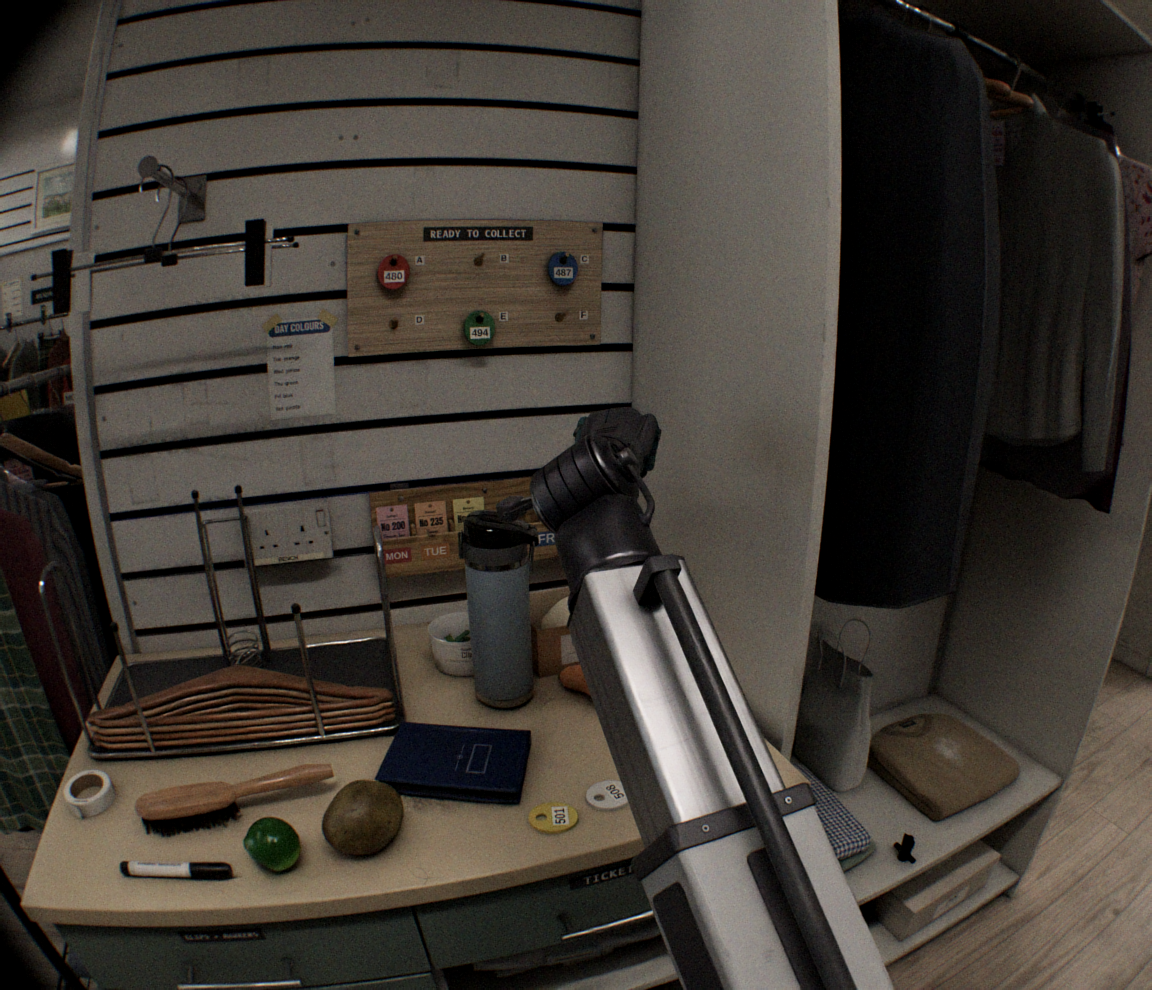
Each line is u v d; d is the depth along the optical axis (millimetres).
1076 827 1684
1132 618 2587
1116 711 2268
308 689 795
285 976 520
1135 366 1124
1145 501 1139
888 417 811
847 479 893
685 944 346
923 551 781
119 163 703
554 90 958
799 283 715
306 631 1036
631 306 1120
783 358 761
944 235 675
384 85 850
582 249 1044
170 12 660
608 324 1113
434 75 875
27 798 720
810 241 687
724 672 438
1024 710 1467
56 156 2300
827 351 698
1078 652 1318
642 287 1078
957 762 1369
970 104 634
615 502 514
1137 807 1706
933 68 652
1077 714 1316
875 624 1580
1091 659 1283
